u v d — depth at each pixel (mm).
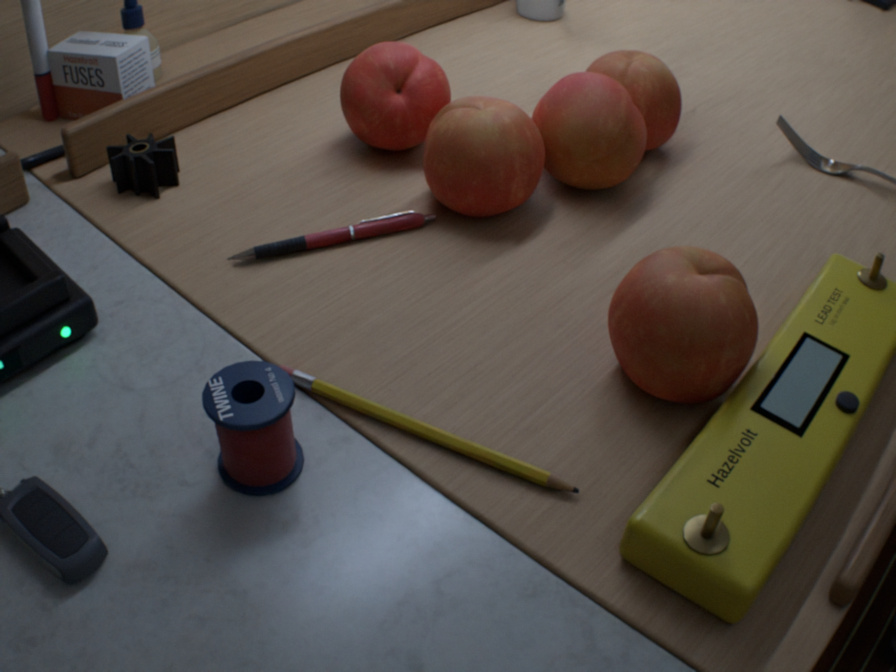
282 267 559
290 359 493
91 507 409
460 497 417
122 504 411
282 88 766
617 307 446
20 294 467
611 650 348
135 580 377
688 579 355
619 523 401
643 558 370
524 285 542
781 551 350
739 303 419
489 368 486
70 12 751
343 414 460
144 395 470
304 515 409
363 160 662
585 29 882
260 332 511
